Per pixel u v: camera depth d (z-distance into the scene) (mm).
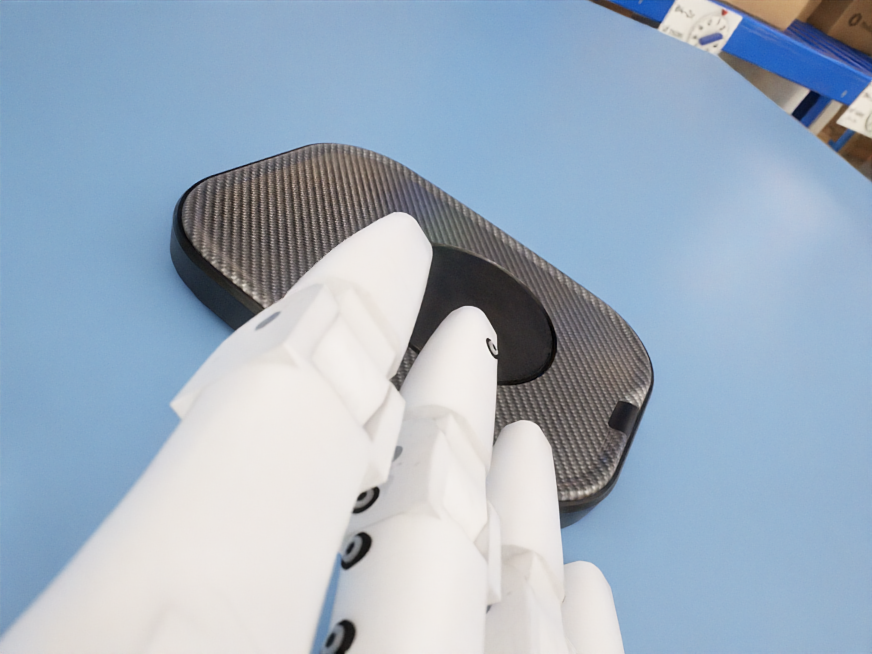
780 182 422
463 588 51
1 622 84
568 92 377
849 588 156
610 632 83
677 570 138
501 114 304
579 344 161
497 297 162
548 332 159
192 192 142
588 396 147
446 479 59
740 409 196
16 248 131
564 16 544
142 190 160
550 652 65
